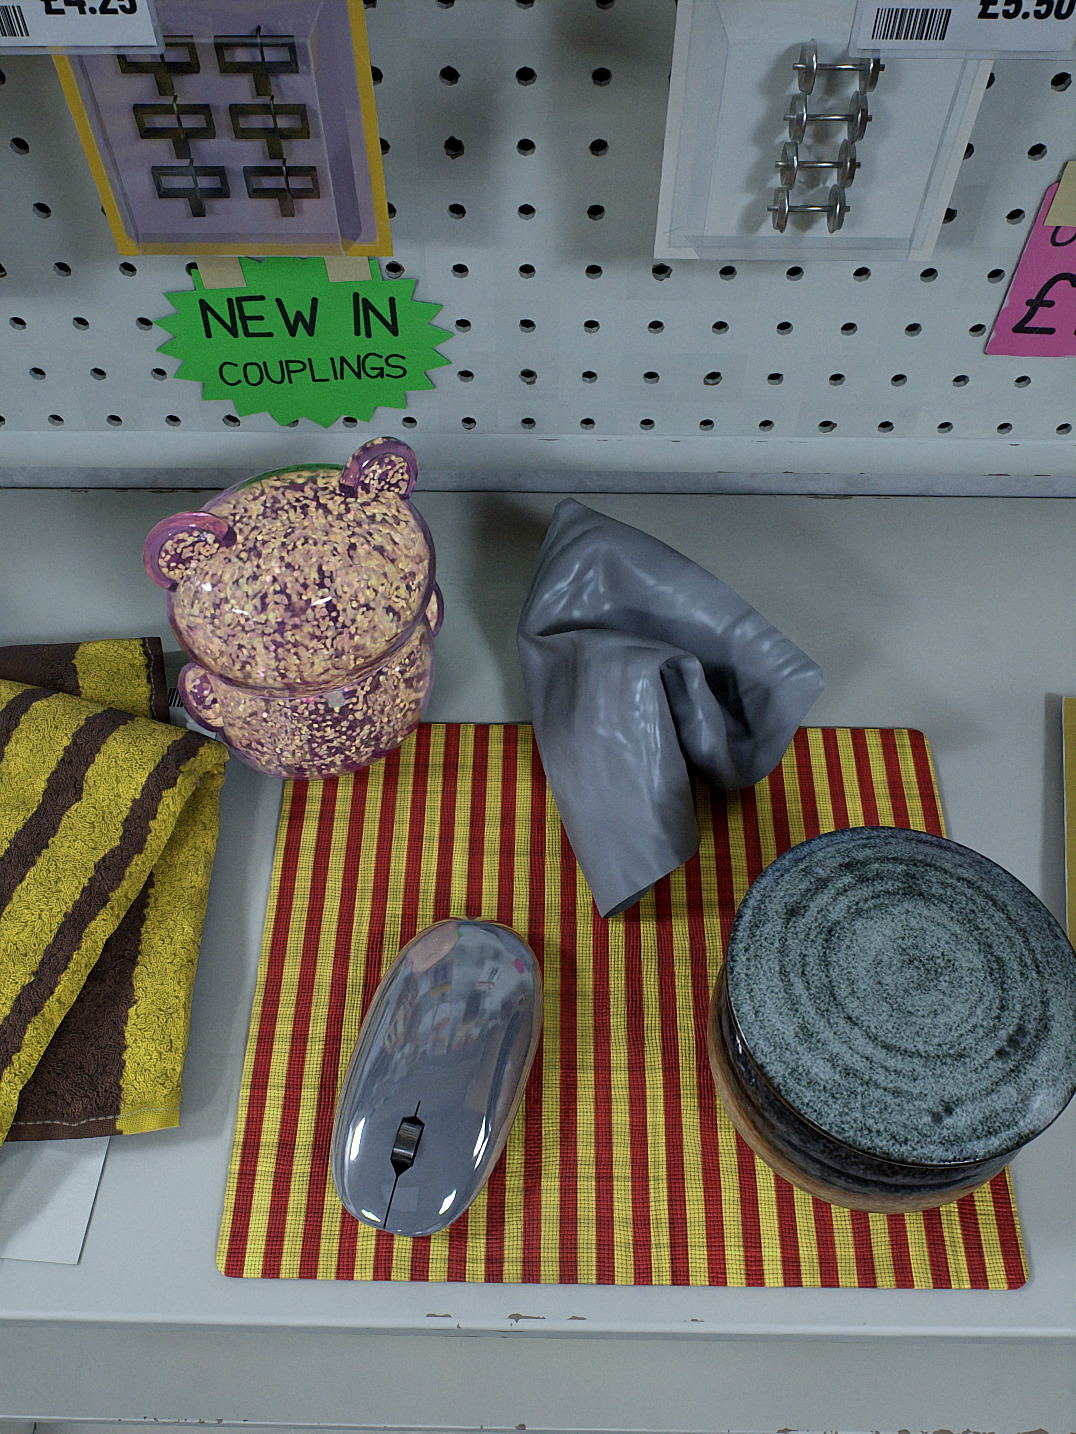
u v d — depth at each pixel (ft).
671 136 1.258
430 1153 1.347
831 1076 1.165
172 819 1.566
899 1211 1.261
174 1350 2.201
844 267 1.576
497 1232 1.365
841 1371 2.178
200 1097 1.456
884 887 1.270
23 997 1.417
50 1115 1.394
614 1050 1.479
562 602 1.701
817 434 1.797
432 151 1.461
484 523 1.962
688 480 1.991
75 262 1.588
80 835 1.537
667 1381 2.171
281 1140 1.421
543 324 1.654
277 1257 1.351
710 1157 1.409
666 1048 1.480
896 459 1.826
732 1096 1.289
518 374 1.720
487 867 1.616
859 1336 1.323
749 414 1.770
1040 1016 1.197
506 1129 1.386
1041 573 1.901
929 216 1.331
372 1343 2.207
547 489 2.012
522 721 1.752
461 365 1.710
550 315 1.642
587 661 1.610
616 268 1.583
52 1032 1.412
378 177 1.304
